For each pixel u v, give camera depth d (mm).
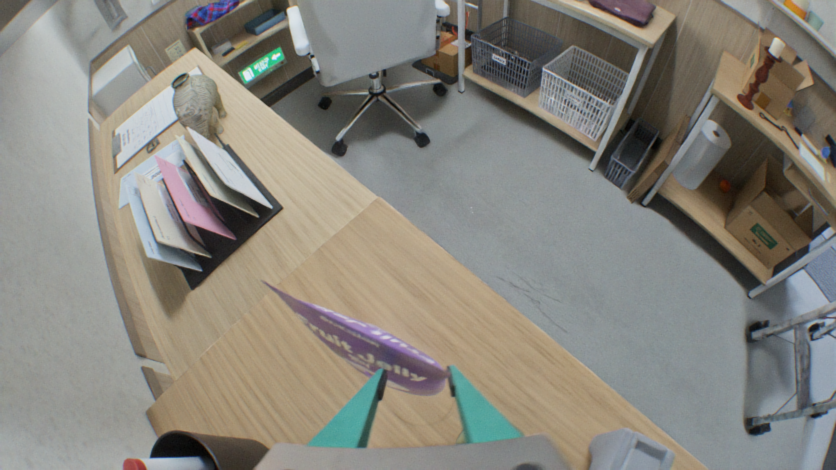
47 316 210
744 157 1131
